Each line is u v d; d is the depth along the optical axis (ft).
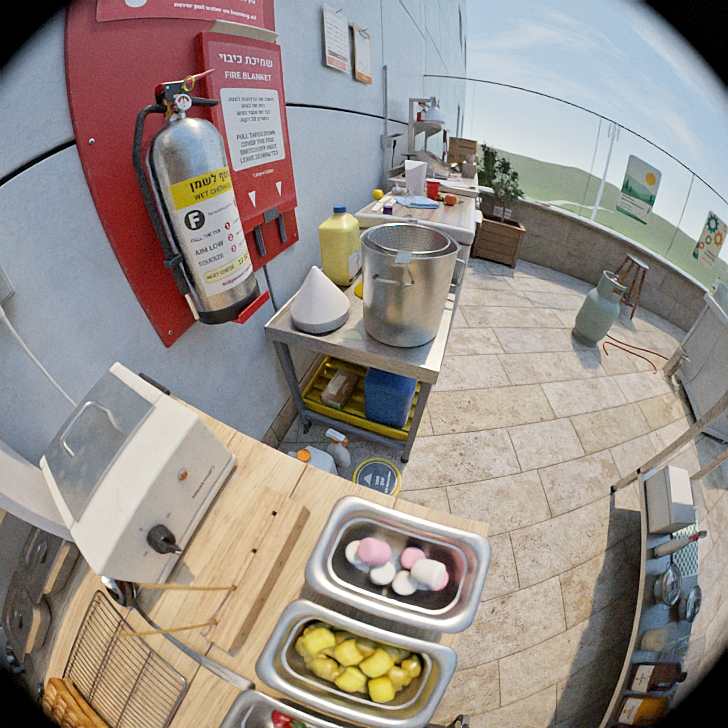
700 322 3.343
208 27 0.659
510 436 3.927
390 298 2.118
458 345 5.412
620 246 6.085
